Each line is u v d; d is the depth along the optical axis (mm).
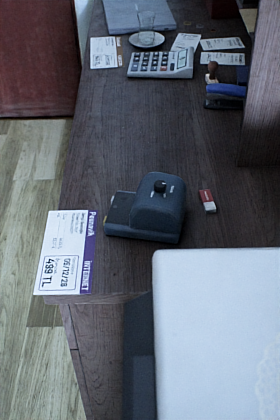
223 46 1510
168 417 482
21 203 2122
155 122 1217
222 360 524
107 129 1201
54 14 2230
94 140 1168
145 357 541
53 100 2542
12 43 2326
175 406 489
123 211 941
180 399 494
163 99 1296
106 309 890
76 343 976
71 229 950
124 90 1336
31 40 2316
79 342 969
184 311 571
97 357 1010
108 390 1113
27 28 2275
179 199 893
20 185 2211
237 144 1141
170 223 875
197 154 1117
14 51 2354
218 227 946
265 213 971
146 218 879
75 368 1045
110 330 939
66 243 923
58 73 2435
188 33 1590
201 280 604
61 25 2266
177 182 916
